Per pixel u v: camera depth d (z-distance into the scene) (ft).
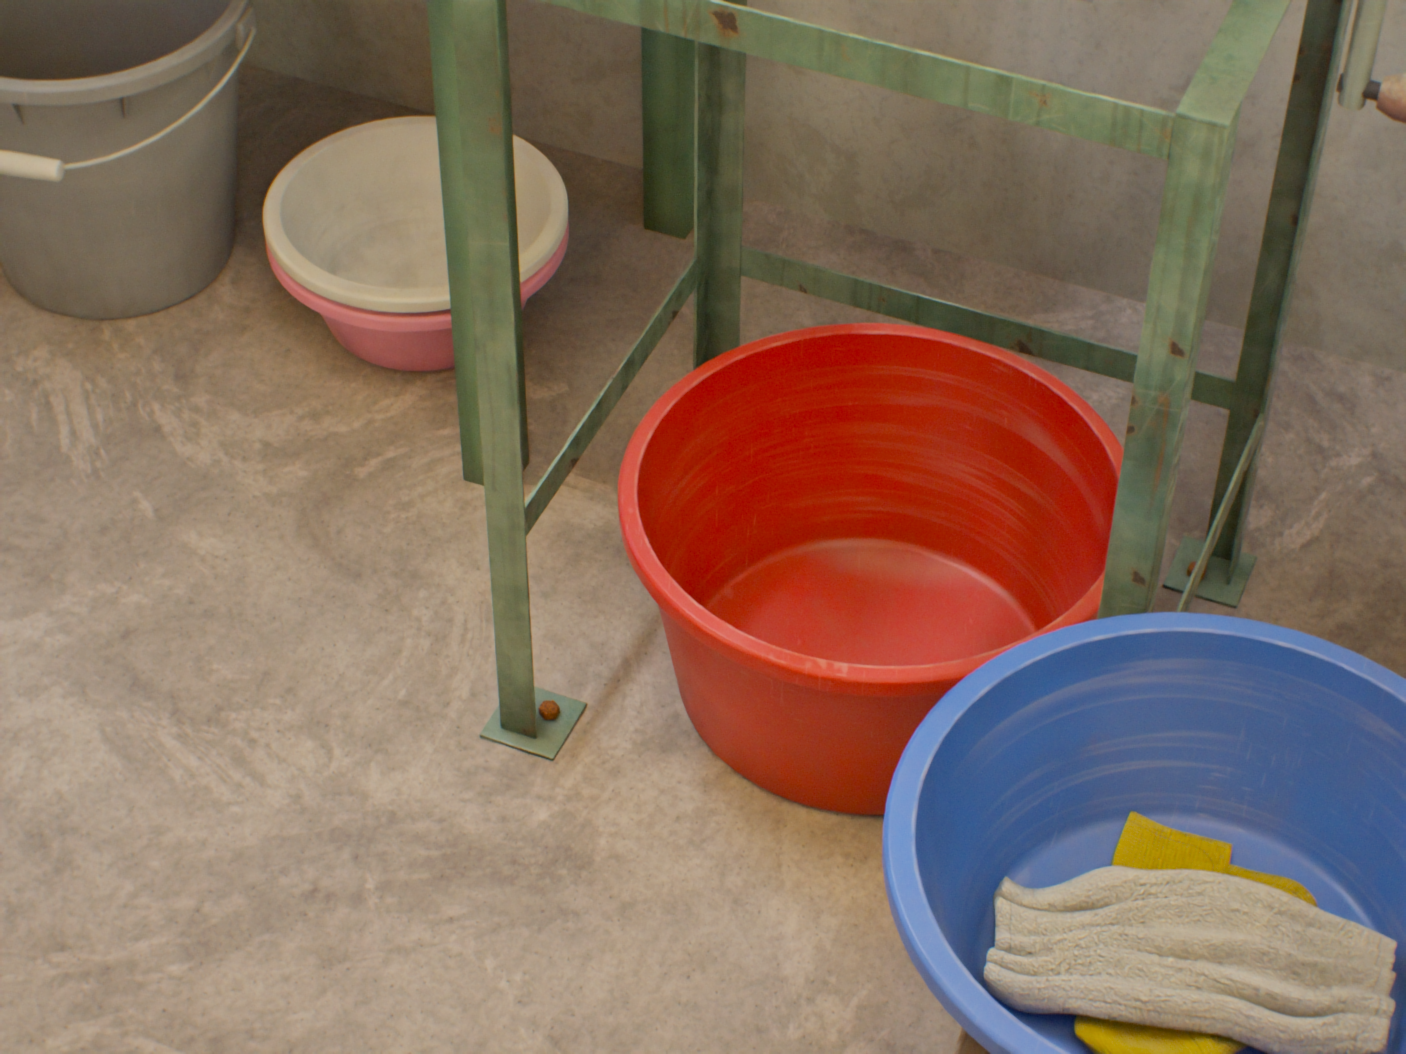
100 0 8.084
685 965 6.383
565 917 6.475
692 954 6.406
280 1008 6.275
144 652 7.051
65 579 7.231
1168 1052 5.230
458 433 7.664
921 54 5.020
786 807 6.727
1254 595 7.276
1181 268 5.113
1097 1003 5.265
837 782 6.580
